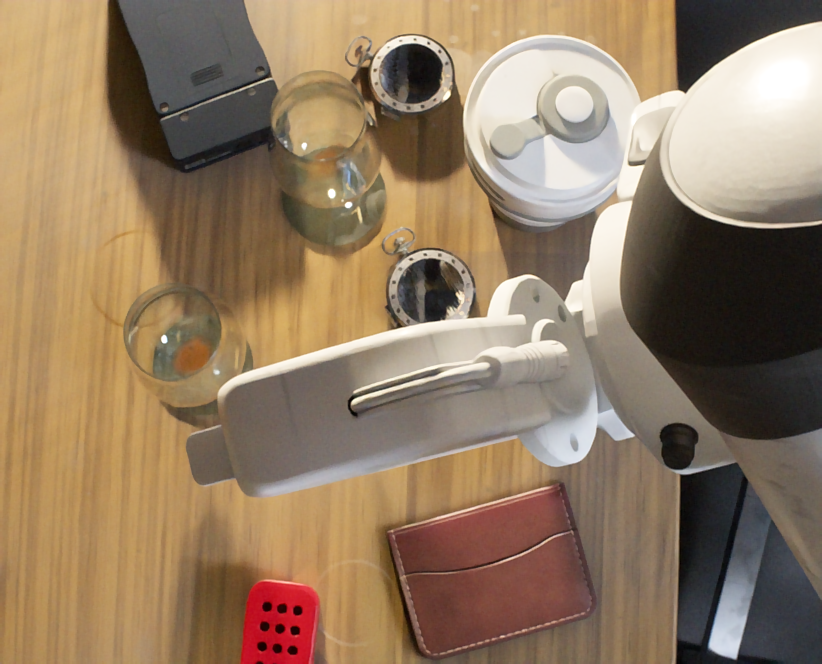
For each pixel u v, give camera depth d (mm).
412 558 822
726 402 302
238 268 856
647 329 311
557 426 481
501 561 820
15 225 860
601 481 837
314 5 883
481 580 818
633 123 503
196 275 855
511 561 819
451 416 412
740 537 1607
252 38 848
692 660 1634
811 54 300
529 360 417
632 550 830
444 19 882
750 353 285
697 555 1740
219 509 833
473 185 865
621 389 435
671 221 300
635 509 834
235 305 853
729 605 1594
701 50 1845
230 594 825
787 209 280
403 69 861
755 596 1732
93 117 871
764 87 299
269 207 862
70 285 854
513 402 439
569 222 861
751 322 284
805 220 277
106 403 843
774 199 282
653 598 826
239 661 819
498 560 822
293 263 857
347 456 415
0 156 867
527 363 415
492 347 437
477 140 741
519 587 817
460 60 878
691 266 294
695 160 299
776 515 342
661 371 428
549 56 749
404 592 818
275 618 801
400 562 822
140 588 826
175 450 839
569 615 815
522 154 732
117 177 865
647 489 836
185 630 822
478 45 879
